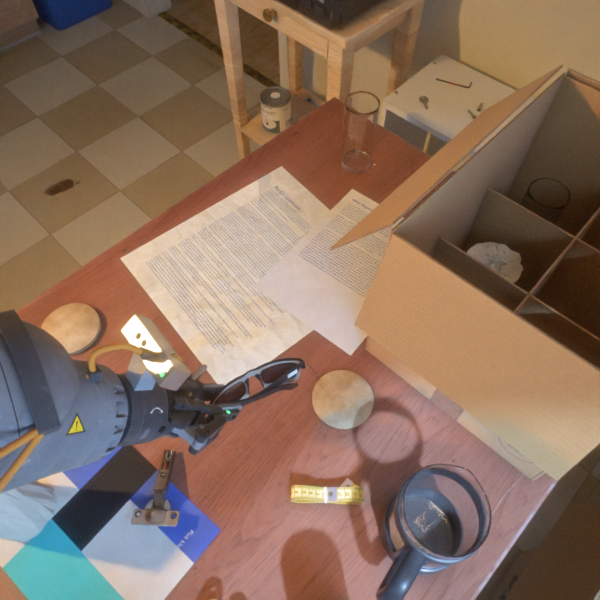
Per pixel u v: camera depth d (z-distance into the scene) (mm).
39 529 697
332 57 1346
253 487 738
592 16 1224
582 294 818
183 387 620
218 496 731
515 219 815
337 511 721
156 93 2363
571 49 1302
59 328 860
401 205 645
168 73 2439
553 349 526
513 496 732
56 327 861
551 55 1345
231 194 1031
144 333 533
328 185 1044
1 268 1851
